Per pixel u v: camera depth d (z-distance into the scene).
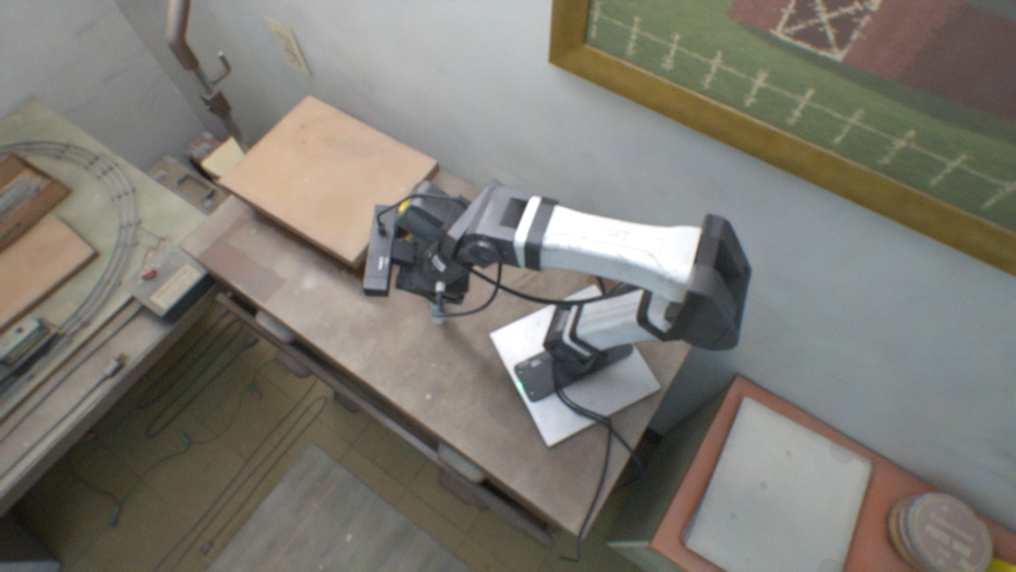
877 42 0.450
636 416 0.868
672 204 0.783
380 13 0.841
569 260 0.570
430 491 1.650
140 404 1.793
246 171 0.985
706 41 0.541
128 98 1.682
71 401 1.086
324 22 0.955
